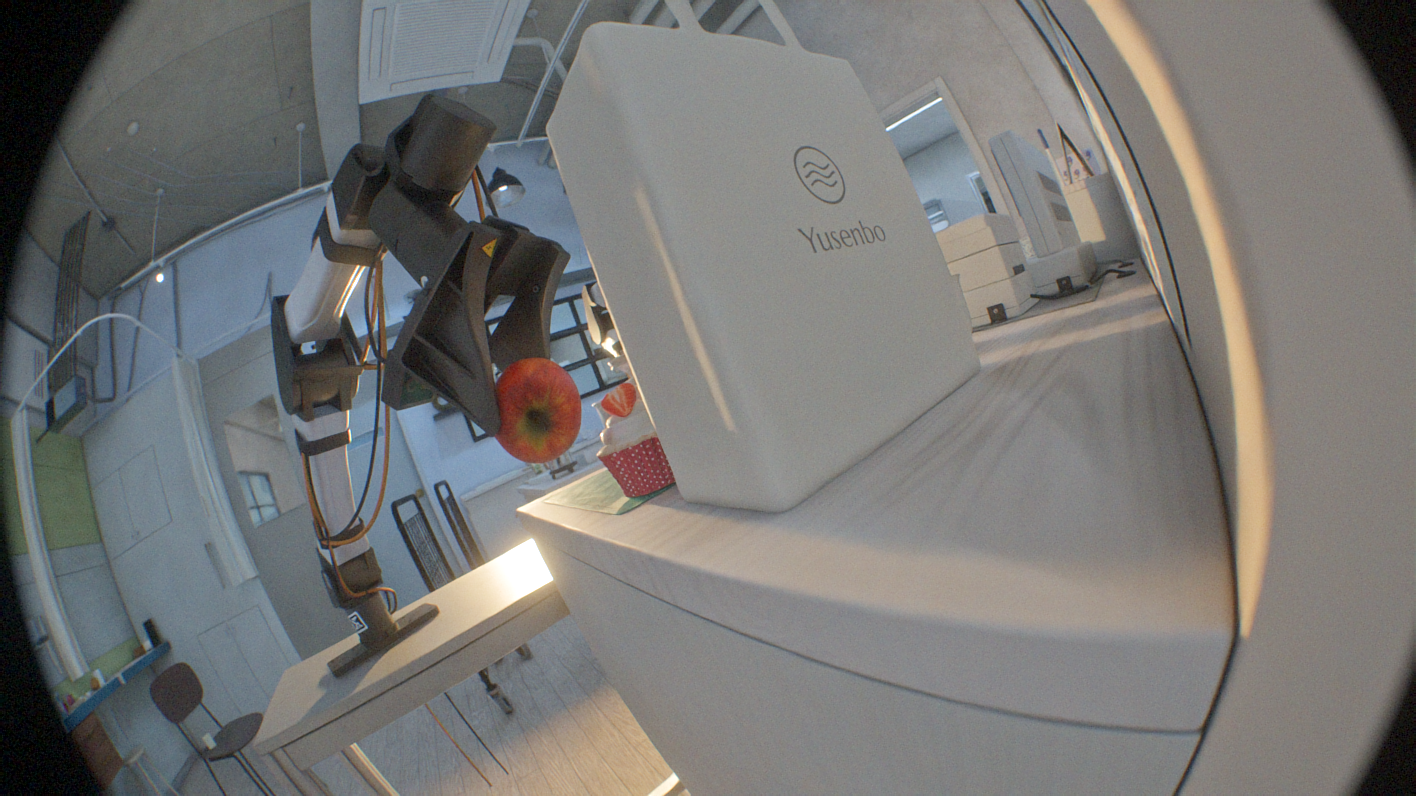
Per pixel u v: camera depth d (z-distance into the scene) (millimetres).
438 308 233
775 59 222
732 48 205
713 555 172
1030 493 116
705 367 193
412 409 2923
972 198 4553
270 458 1967
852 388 216
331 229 269
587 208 230
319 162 2245
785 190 209
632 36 171
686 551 187
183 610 1264
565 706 1505
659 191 173
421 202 251
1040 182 493
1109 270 459
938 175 4744
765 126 208
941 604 90
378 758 1238
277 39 970
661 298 202
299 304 321
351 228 272
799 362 200
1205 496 66
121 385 1160
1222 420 64
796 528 168
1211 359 70
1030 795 76
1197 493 69
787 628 134
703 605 177
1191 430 91
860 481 189
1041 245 506
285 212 2263
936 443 194
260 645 1660
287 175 2085
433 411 3021
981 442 171
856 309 224
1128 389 143
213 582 1514
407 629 485
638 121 169
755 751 213
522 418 262
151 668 846
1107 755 57
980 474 144
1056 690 66
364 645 437
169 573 1242
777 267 199
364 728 319
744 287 188
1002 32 1474
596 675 1687
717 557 169
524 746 1284
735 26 2545
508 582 582
